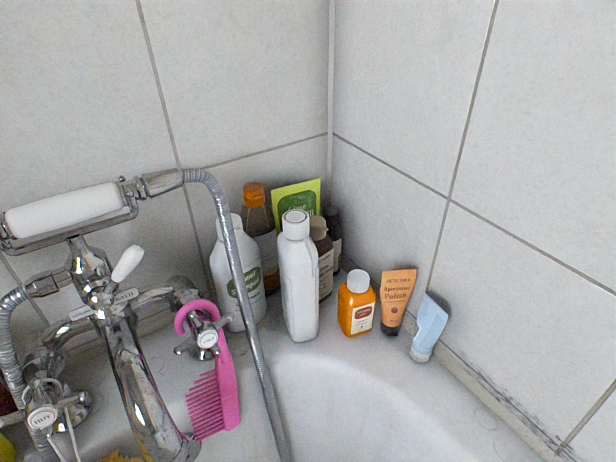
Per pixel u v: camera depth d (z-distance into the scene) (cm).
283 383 54.6
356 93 49.3
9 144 37.2
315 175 60.1
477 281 43.1
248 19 42.9
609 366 33.7
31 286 36.3
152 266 53.0
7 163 37.9
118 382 37.2
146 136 43.6
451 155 40.0
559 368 38.0
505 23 30.9
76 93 38.0
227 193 53.3
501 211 37.4
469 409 47.1
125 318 42.3
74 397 36.5
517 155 34.0
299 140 55.2
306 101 52.3
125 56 38.5
